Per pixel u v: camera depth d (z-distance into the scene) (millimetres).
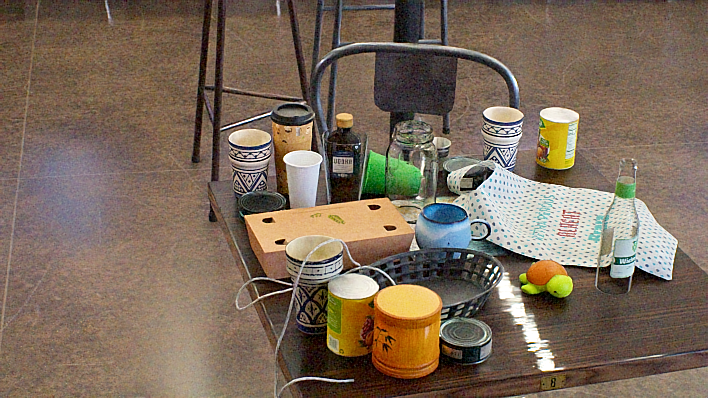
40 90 4894
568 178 2544
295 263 1955
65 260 3743
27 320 3450
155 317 3480
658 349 2003
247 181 2402
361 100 4887
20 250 3789
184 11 5765
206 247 3834
